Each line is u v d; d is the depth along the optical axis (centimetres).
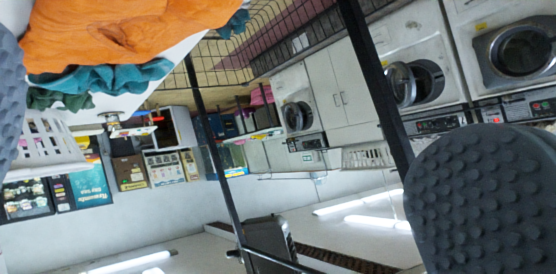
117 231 728.8
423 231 8.6
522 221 6.6
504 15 188.0
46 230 677.4
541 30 169.6
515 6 182.9
